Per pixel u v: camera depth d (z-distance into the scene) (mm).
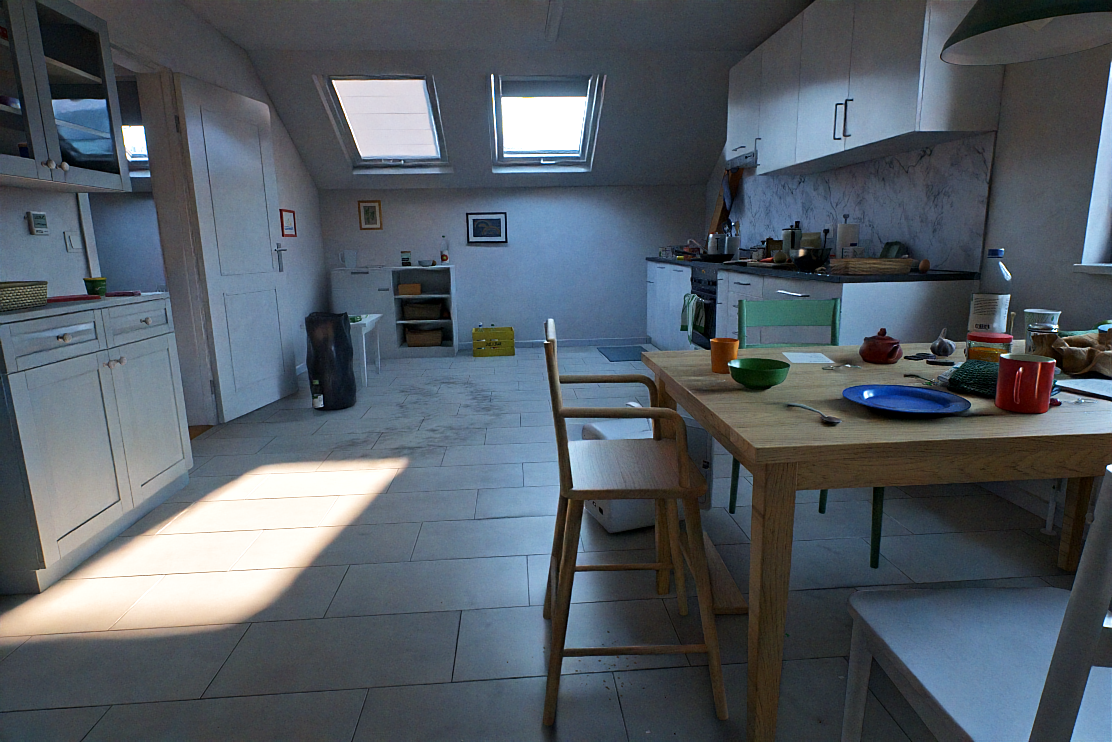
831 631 1653
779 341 3148
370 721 1370
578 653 1339
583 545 2149
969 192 2588
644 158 5655
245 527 2337
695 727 1336
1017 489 2393
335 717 1384
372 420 3746
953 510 2367
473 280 6105
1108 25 1264
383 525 2332
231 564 2065
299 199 5315
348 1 3489
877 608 1005
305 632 1692
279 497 2613
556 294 6191
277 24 3826
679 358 1656
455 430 3512
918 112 2409
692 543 1320
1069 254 2148
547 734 1324
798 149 3397
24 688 1495
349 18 3749
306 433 3508
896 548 2087
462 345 6214
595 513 2291
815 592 1837
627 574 1956
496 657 1574
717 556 1545
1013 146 2371
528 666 1539
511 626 1701
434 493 2624
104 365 2187
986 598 1026
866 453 951
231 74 4079
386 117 5098
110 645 1652
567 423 3606
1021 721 766
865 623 970
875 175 3249
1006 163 2407
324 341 3892
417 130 5260
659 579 1828
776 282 3161
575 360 5536
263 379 4079
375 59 4438
